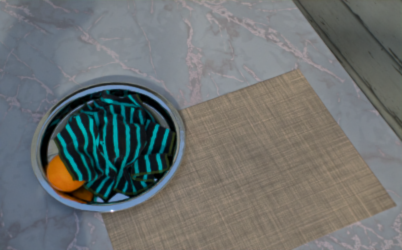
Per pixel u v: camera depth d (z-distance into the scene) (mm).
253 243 930
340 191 986
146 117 1078
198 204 972
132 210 966
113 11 1256
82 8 1262
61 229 949
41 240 938
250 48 1189
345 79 1136
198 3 1270
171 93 1119
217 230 943
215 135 1057
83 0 1277
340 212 962
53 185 951
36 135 1035
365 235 939
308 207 968
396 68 1208
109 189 973
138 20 1240
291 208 967
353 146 1040
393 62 1211
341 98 1108
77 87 1129
